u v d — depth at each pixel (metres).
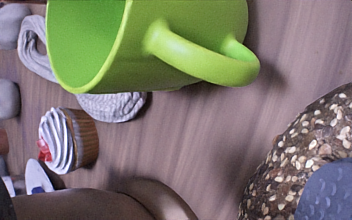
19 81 0.472
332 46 0.113
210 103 0.166
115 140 0.241
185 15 0.092
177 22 0.091
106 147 0.253
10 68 0.531
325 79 0.117
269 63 0.137
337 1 0.107
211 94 0.165
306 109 0.110
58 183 0.361
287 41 0.129
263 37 0.138
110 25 0.151
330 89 0.116
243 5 0.119
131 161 0.227
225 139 0.161
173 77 0.114
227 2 0.107
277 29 0.132
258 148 0.146
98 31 0.146
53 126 0.233
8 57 0.545
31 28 0.336
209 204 0.173
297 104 0.128
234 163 0.157
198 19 0.097
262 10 0.136
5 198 0.057
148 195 0.192
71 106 0.300
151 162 0.209
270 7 0.132
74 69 0.125
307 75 0.123
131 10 0.076
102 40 0.147
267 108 0.140
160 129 0.198
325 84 0.117
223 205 0.165
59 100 0.325
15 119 0.521
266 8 0.134
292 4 0.124
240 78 0.087
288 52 0.129
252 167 0.149
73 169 0.250
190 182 0.183
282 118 0.135
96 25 0.145
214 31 0.106
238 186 0.156
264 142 0.143
